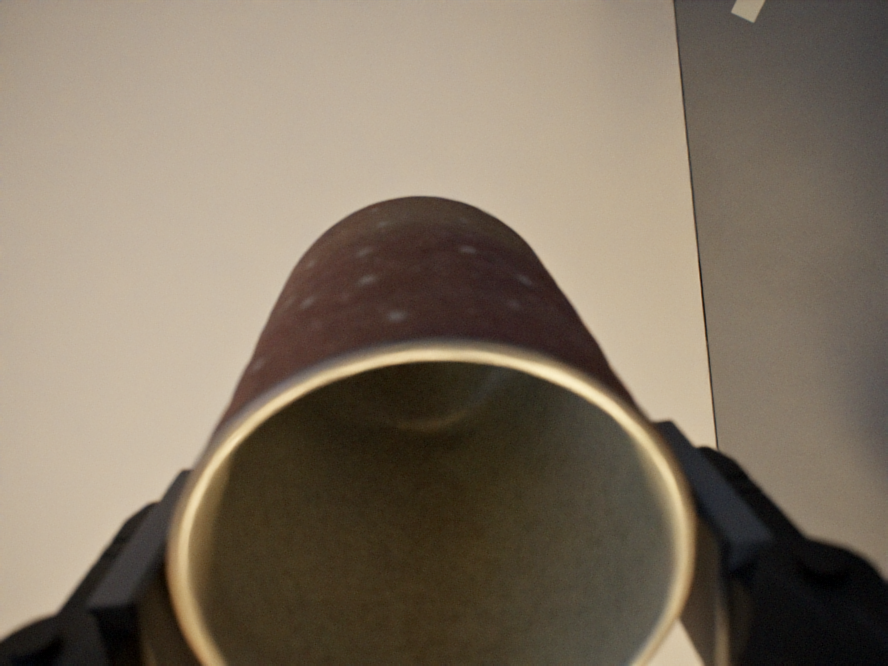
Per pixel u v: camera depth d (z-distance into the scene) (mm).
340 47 339
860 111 376
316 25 332
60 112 274
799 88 403
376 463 162
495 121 388
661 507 91
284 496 128
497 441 164
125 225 285
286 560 117
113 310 282
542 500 136
